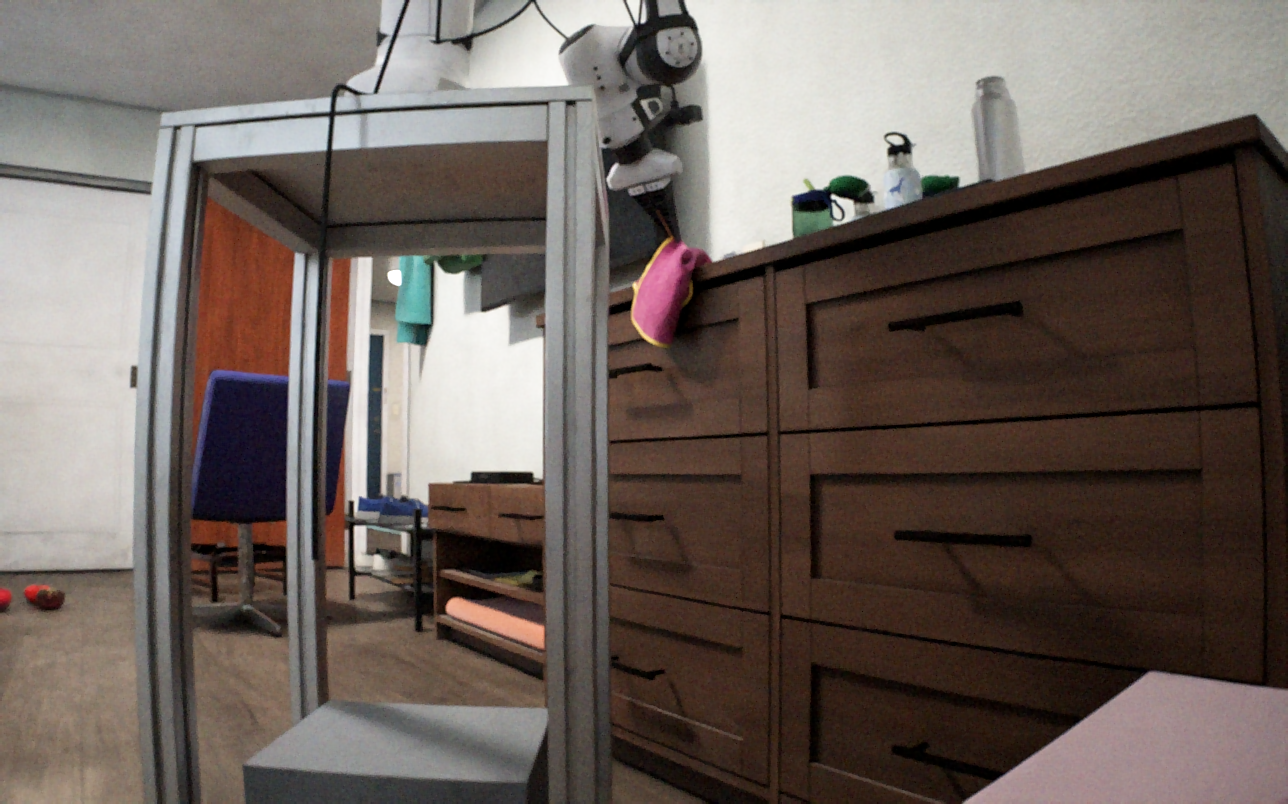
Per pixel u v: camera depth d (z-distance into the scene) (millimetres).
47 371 3619
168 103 3868
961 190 932
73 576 3477
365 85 782
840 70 1659
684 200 2069
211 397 2342
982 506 880
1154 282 730
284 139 711
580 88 709
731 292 1223
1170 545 707
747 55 1895
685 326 1307
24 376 3551
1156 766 199
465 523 2307
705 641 1243
